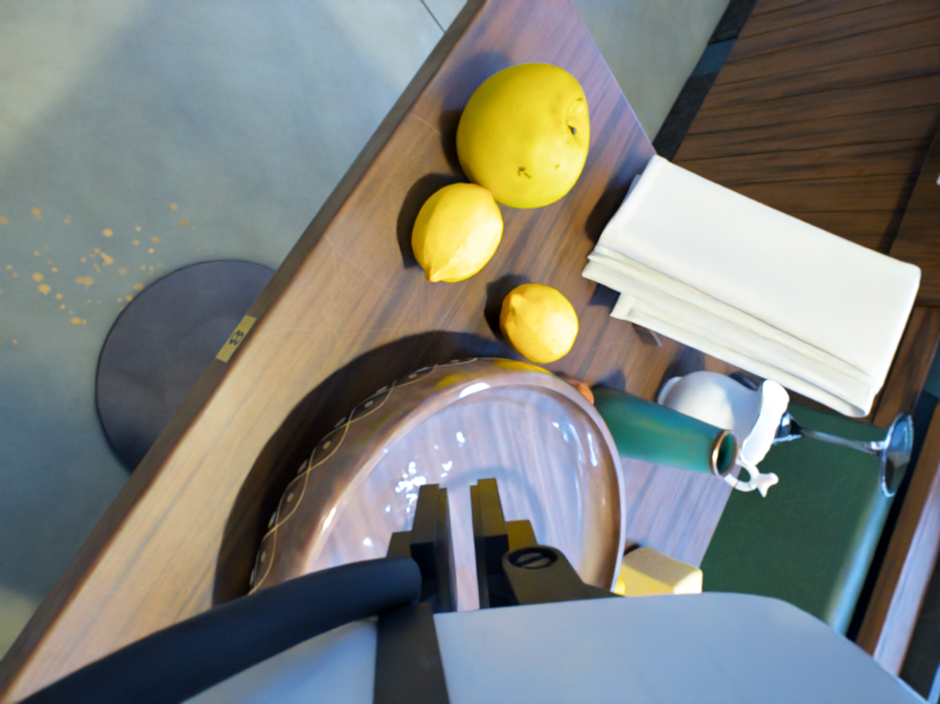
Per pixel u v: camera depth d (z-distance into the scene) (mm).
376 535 364
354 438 334
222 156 1033
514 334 438
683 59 1827
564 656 70
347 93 1160
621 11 1620
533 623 80
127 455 993
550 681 65
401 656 71
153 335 986
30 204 876
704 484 720
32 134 866
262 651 68
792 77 1587
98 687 55
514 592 104
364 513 356
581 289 526
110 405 965
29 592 946
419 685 64
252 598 70
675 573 588
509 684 65
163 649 61
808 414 983
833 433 952
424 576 122
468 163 393
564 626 78
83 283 932
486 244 383
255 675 73
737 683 63
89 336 947
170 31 957
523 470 440
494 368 380
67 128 890
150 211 976
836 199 1306
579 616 81
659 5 1718
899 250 1147
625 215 500
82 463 966
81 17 882
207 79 1001
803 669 66
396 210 396
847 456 926
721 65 1796
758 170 1483
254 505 363
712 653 69
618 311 509
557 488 468
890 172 1263
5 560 919
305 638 74
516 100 365
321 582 77
